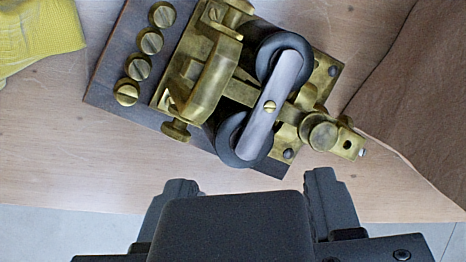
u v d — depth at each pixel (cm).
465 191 25.5
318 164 41.4
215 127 27.3
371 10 37.5
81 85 33.6
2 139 33.3
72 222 132.2
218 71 24.2
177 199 10.2
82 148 35.3
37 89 32.8
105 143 35.6
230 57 24.2
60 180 35.7
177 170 38.0
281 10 35.6
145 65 29.6
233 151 27.6
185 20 30.5
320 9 36.4
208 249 8.5
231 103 28.4
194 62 24.6
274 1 35.2
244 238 8.7
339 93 39.4
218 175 39.1
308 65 27.0
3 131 33.1
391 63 38.0
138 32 30.0
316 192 15.1
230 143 27.3
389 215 45.9
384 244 11.2
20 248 130.6
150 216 14.8
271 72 26.0
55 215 130.1
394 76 36.9
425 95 33.2
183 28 30.7
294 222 9.0
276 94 26.4
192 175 38.5
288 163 35.7
